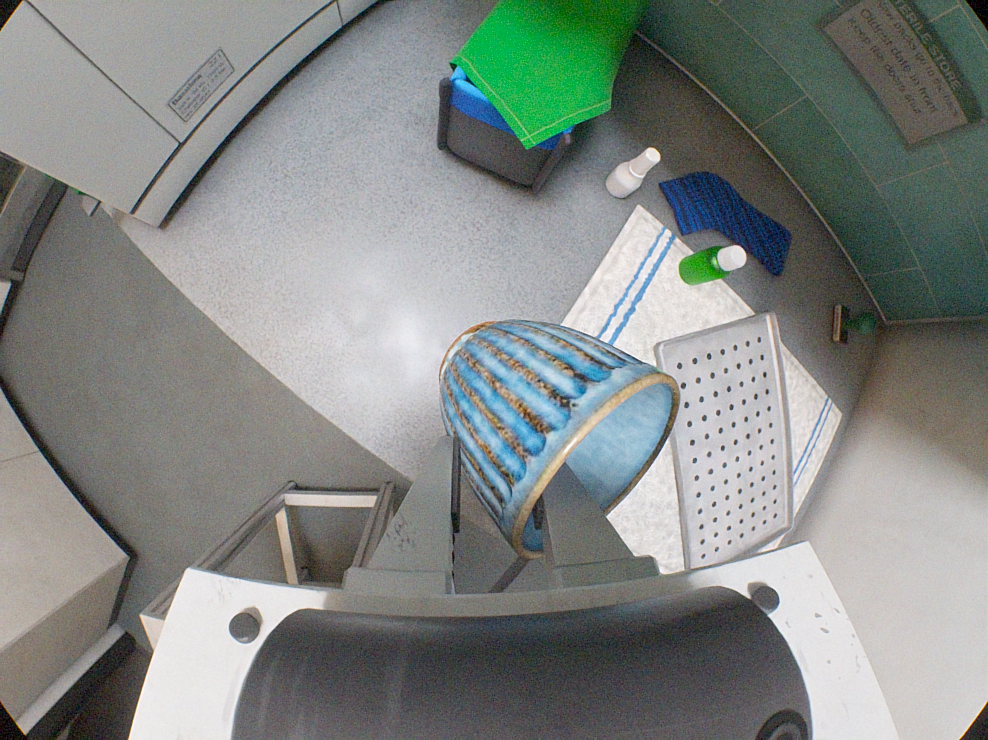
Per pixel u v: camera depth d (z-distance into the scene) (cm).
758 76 34.7
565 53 26.4
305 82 35.2
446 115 29.6
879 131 27.3
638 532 41.3
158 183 28.0
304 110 35.4
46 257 101.6
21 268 94.8
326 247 36.4
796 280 44.8
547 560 10.6
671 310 41.3
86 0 8.8
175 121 24.8
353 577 8.8
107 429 110.4
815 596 5.7
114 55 14.2
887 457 39.0
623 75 40.6
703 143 42.3
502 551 134.0
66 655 65.7
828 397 45.8
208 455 118.1
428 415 38.2
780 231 42.5
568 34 26.6
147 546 113.3
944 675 14.5
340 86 35.9
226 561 68.8
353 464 126.1
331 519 125.2
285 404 122.4
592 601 6.4
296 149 35.5
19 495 71.8
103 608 91.3
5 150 10.3
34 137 12.1
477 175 38.3
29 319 100.6
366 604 6.3
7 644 33.6
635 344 40.7
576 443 10.9
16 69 7.5
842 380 46.8
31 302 100.5
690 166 42.0
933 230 29.7
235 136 34.3
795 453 44.9
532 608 6.3
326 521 124.9
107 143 19.2
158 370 114.4
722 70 37.8
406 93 37.0
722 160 42.7
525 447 11.8
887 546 31.8
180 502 116.2
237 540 75.7
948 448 29.6
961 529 22.7
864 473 41.5
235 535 76.9
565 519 10.7
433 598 6.5
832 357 46.3
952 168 21.7
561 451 10.9
